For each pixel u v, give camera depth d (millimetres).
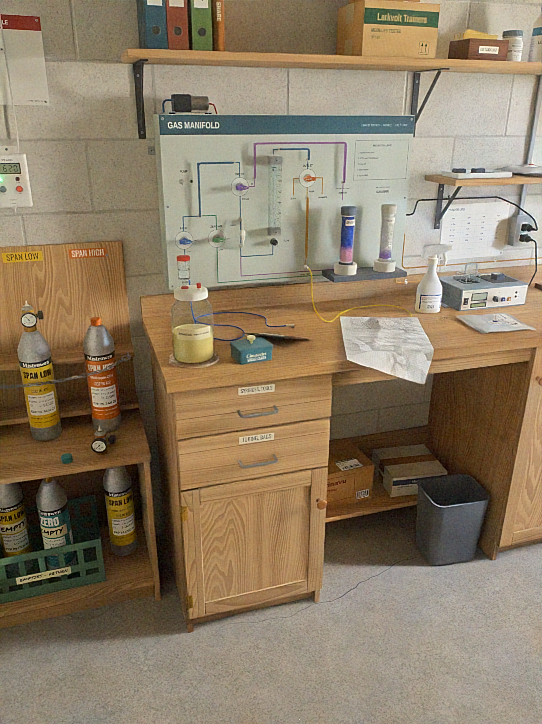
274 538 1810
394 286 2190
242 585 1841
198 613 1823
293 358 1629
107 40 1647
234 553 1785
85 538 2137
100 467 1730
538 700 1659
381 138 1870
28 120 1661
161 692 1676
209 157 1736
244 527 1760
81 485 2116
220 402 1576
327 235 1936
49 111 1668
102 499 2162
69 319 1877
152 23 1487
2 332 1830
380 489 2295
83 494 2131
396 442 2462
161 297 1943
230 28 1727
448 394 2323
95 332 1783
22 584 1854
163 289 1952
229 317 1952
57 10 1587
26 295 1811
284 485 1741
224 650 1808
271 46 1778
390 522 2378
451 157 2086
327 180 1868
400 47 1702
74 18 1605
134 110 1731
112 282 1874
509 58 1886
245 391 1586
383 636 1859
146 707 1634
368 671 1742
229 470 1664
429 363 1693
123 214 1828
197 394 1548
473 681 1713
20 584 1927
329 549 2229
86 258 1824
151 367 2039
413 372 1680
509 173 1995
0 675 1724
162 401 1815
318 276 1980
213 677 1721
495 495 2111
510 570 2131
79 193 1769
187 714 1615
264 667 1753
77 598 1893
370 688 1691
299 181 1842
